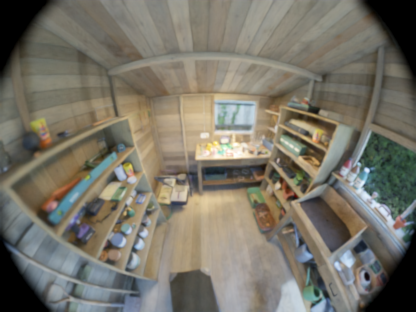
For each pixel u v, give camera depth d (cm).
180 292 60.2
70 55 33.7
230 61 92.9
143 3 27.3
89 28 27.7
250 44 66.7
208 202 198.5
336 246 40.6
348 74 50.6
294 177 120.6
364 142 48.9
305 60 68.8
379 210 26.2
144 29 46.2
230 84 145.7
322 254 43.1
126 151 81.0
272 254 108.5
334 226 53.7
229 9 37.1
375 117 36.1
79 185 37.7
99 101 75.4
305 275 61.1
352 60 39.9
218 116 274.0
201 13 40.5
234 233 144.1
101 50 50.3
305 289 47.1
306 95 115.6
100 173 54.1
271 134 214.9
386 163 39.4
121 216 85.6
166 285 80.7
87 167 59.4
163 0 28.6
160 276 89.2
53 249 22.2
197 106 190.1
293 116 135.8
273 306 52.4
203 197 209.2
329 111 85.6
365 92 39.9
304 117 123.4
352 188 53.2
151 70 98.7
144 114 153.0
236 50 75.9
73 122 51.8
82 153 57.9
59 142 29.1
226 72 114.3
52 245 22.8
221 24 49.4
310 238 60.6
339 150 67.8
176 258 112.2
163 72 106.7
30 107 18.7
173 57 79.0
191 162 246.8
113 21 31.6
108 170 57.6
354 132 59.2
